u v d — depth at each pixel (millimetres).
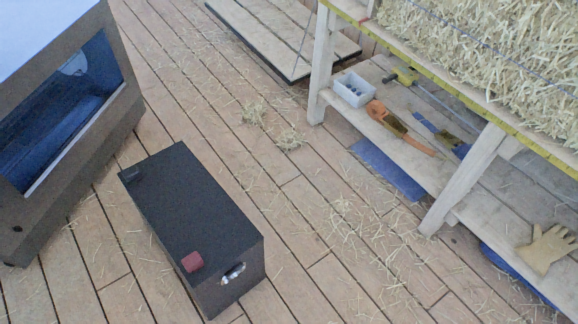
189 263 1073
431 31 1170
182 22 2591
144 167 1343
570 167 949
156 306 1390
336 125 2011
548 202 1432
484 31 1022
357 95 1773
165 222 1206
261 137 1939
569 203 1433
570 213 1404
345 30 2363
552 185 1484
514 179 1497
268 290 1440
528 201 1432
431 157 1556
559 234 1323
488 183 1480
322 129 1990
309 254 1539
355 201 1709
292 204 1704
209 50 2398
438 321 1388
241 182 1756
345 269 1504
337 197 1720
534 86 980
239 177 1774
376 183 1773
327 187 1753
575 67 882
